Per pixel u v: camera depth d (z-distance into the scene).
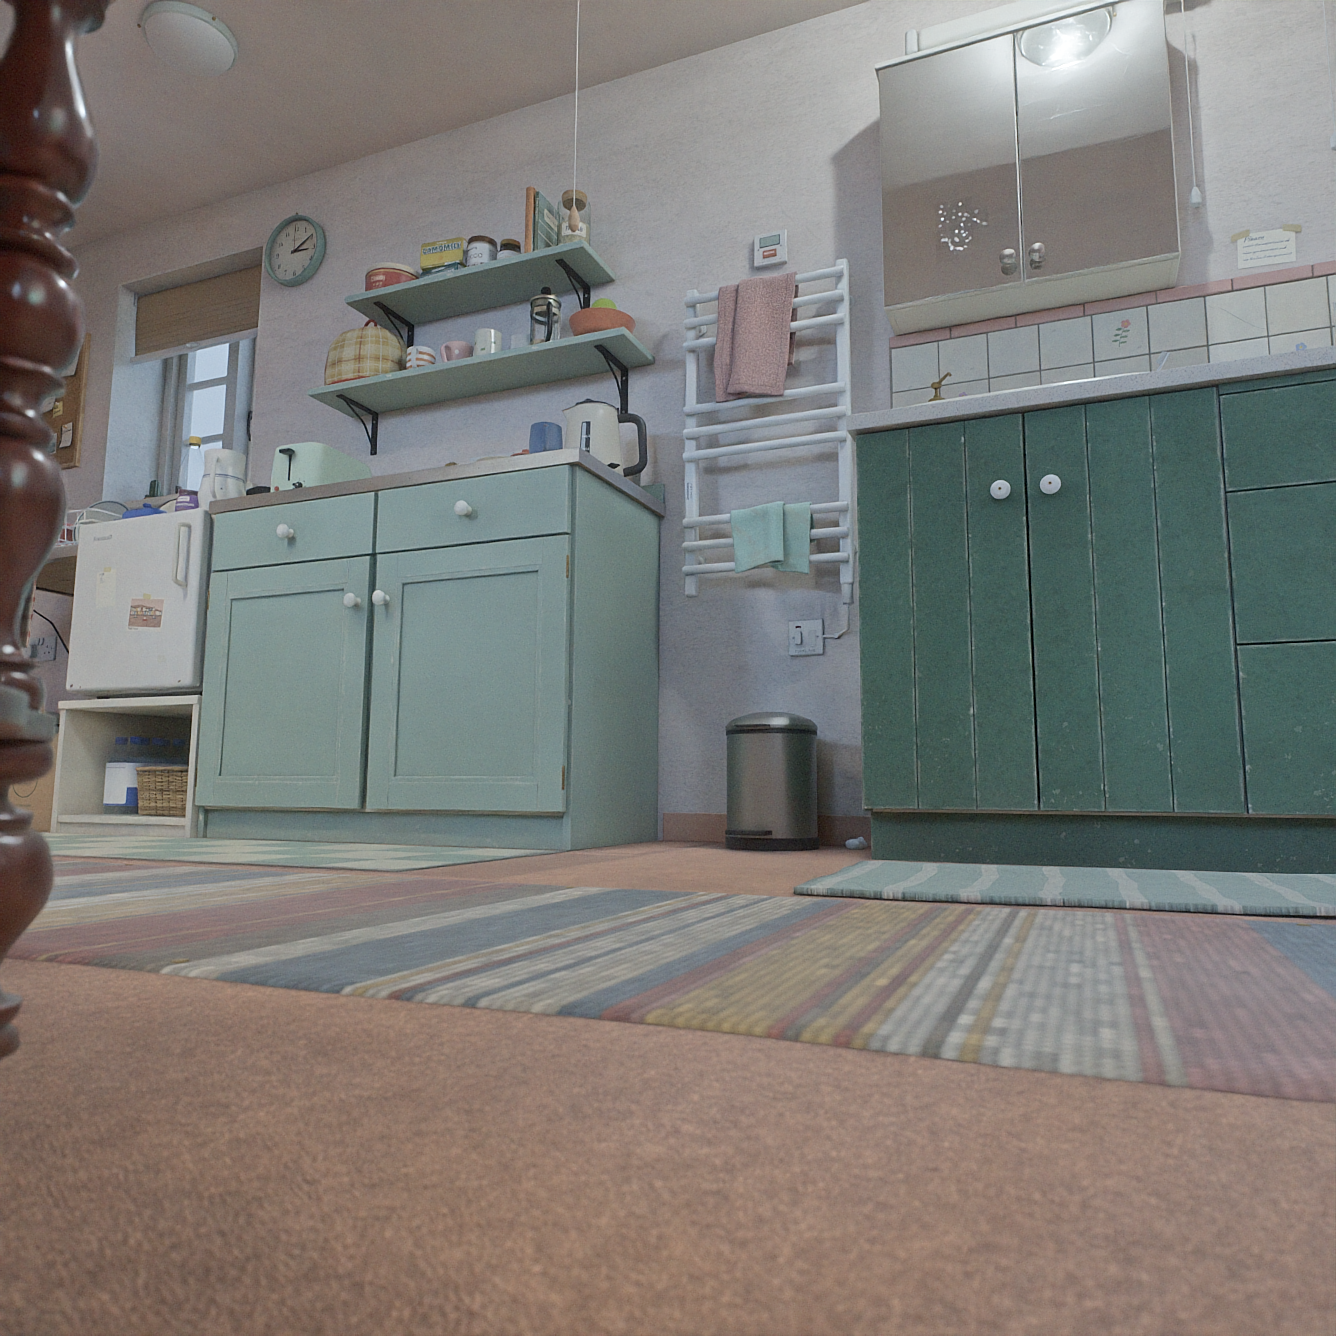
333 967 0.716
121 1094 0.434
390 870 1.553
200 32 2.612
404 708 2.284
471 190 3.015
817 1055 0.504
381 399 2.940
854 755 2.339
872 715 1.857
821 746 2.373
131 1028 0.552
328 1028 0.554
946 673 1.812
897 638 1.856
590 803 2.178
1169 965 0.744
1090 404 1.770
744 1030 0.546
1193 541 1.677
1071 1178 0.347
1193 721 1.644
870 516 1.905
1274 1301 0.264
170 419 3.753
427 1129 0.392
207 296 3.517
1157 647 1.679
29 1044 0.517
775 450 2.514
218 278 3.505
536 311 2.689
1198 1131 0.395
